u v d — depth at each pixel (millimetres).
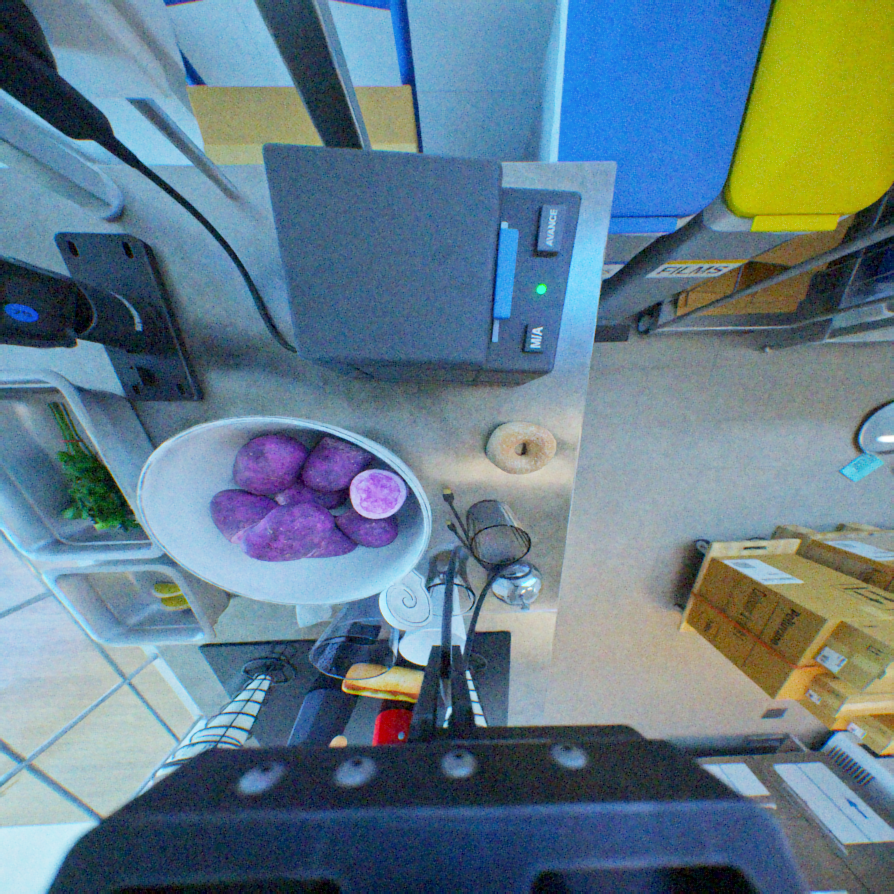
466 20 502
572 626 1724
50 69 121
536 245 176
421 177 149
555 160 416
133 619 391
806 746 2427
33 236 247
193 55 539
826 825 1769
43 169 202
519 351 203
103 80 138
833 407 1220
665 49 343
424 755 51
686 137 375
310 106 166
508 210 171
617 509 1394
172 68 145
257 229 250
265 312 272
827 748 2288
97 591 358
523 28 514
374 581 264
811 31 345
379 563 289
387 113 444
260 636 457
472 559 407
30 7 121
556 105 402
